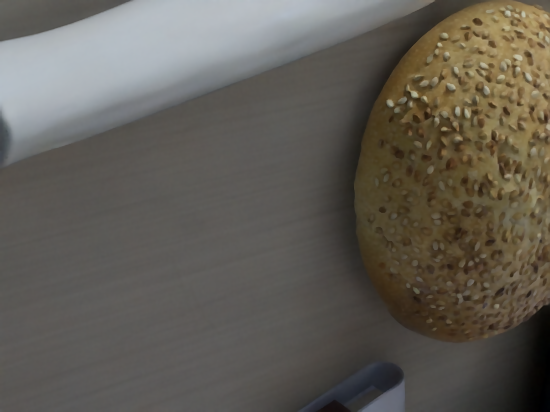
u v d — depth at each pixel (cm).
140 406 33.1
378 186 33.8
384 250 34.3
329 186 34.9
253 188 33.3
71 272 30.6
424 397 39.9
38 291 30.2
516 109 33.5
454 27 34.2
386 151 33.6
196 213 32.4
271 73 32.5
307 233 34.9
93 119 25.7
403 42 35.0
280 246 34.4
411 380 39.3
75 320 31.1
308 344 36.2
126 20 26.7
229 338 34.3
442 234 33.6
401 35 34.9
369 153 33.9
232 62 27.3
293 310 35.4
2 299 29.6
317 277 35.6
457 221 33.4
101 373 32.0
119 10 27.1
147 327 32.5
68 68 25.5
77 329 31.2
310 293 35.6
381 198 33.8
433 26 35.5
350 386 37.6
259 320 34.7
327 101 34.0
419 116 33.3
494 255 33.9
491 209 33.5
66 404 31.6
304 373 36.4
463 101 33.2
